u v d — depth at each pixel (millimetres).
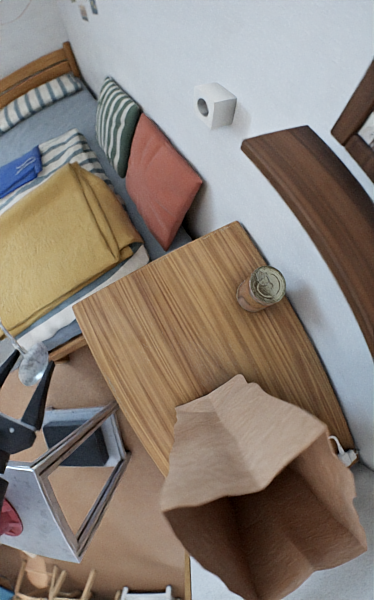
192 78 368
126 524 1132
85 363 1338
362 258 198
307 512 261
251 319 528
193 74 355
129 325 528
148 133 675
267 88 244
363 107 135
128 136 815
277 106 255
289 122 259
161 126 676
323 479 212
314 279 418
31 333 806
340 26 84
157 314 532
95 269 791
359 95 129
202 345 519
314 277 415
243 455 219
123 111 721
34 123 1152
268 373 506
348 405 466
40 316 794
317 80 169
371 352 194
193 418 381
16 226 833
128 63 546
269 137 224
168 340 522
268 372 507
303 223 215
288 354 513
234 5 147
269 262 559
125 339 522
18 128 1146
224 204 617
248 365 510
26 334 809
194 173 626
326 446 173
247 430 255
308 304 479
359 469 437
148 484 1200
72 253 804
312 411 487
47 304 779
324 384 498
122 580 990
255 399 315
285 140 224
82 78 1340
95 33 550
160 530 1125
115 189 1020
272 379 504
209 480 180
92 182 867
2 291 790
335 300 383
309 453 236
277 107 257
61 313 823
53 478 1191
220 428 317
